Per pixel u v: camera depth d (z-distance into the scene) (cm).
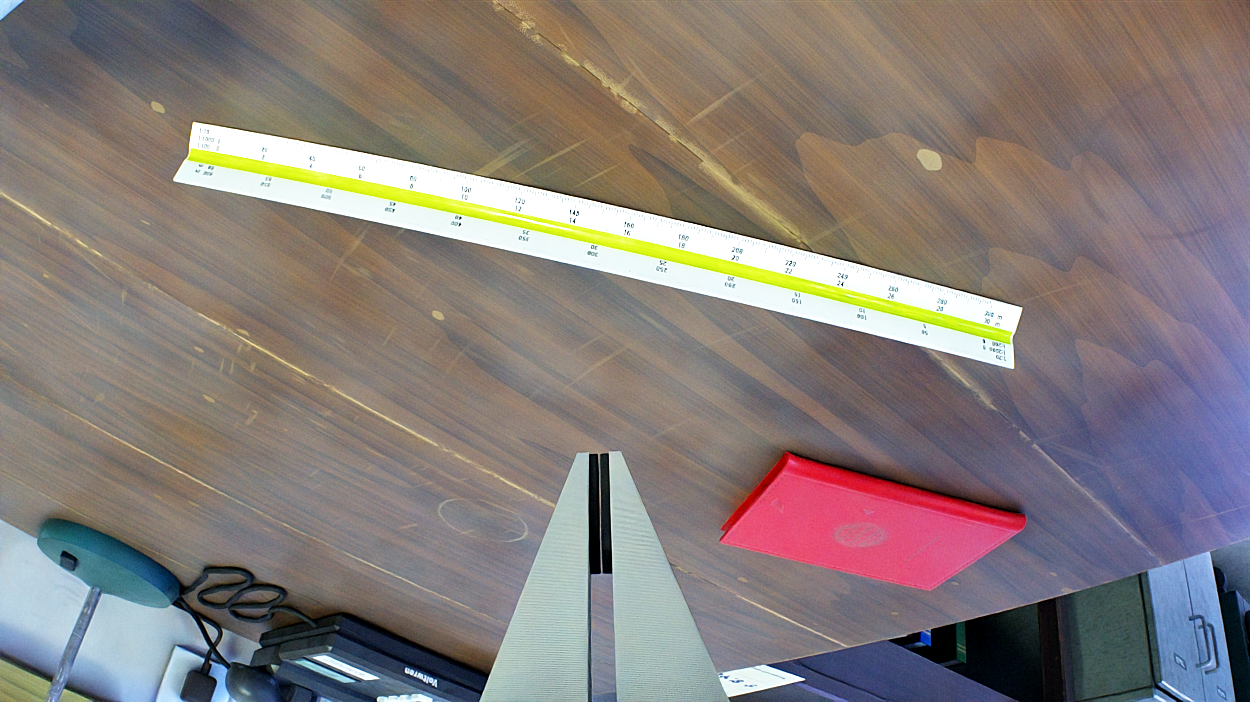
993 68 23.1
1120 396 34.1
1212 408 33.8
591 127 27.3
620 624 13.8
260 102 28.0
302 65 26.5
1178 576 160.9
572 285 33.7
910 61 23.5
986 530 42.9
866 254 30.0
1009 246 28.6
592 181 29.2
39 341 44.2
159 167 31.2
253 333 39.8
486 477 48.0
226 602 79.9
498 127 27.8
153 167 31.2
